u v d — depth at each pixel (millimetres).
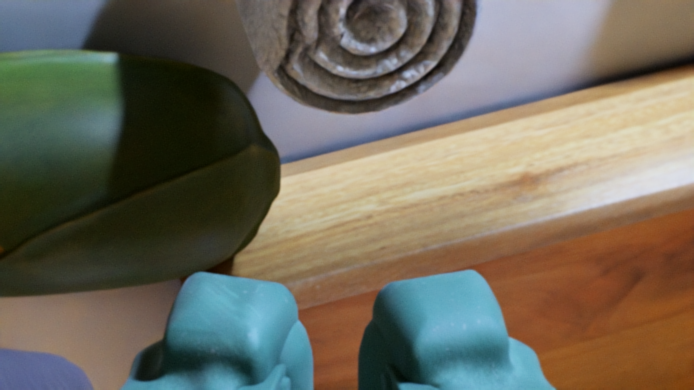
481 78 451
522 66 452
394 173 441
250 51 427
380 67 337
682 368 541
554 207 423
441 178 437
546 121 449
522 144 443
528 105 456
